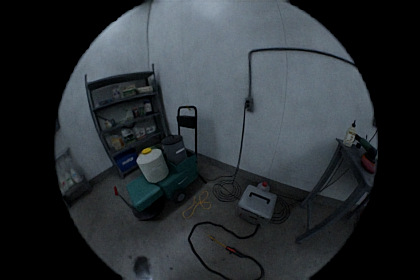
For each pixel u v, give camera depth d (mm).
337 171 572
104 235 488
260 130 947
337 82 353
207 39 766
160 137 2304
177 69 1193
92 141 1068
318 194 766
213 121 1252
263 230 723
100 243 371
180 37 895
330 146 574
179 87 1332
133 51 1141
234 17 503
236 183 1291
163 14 742
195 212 958
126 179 1369
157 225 793
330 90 423
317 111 561
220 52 786
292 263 370
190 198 1120
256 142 1030
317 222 604
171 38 966
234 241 674
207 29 694
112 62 929
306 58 427
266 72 672
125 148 1349
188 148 1899
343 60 217
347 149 342
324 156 637
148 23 976
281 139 854
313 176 762
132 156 1509
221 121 1180
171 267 448
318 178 730
